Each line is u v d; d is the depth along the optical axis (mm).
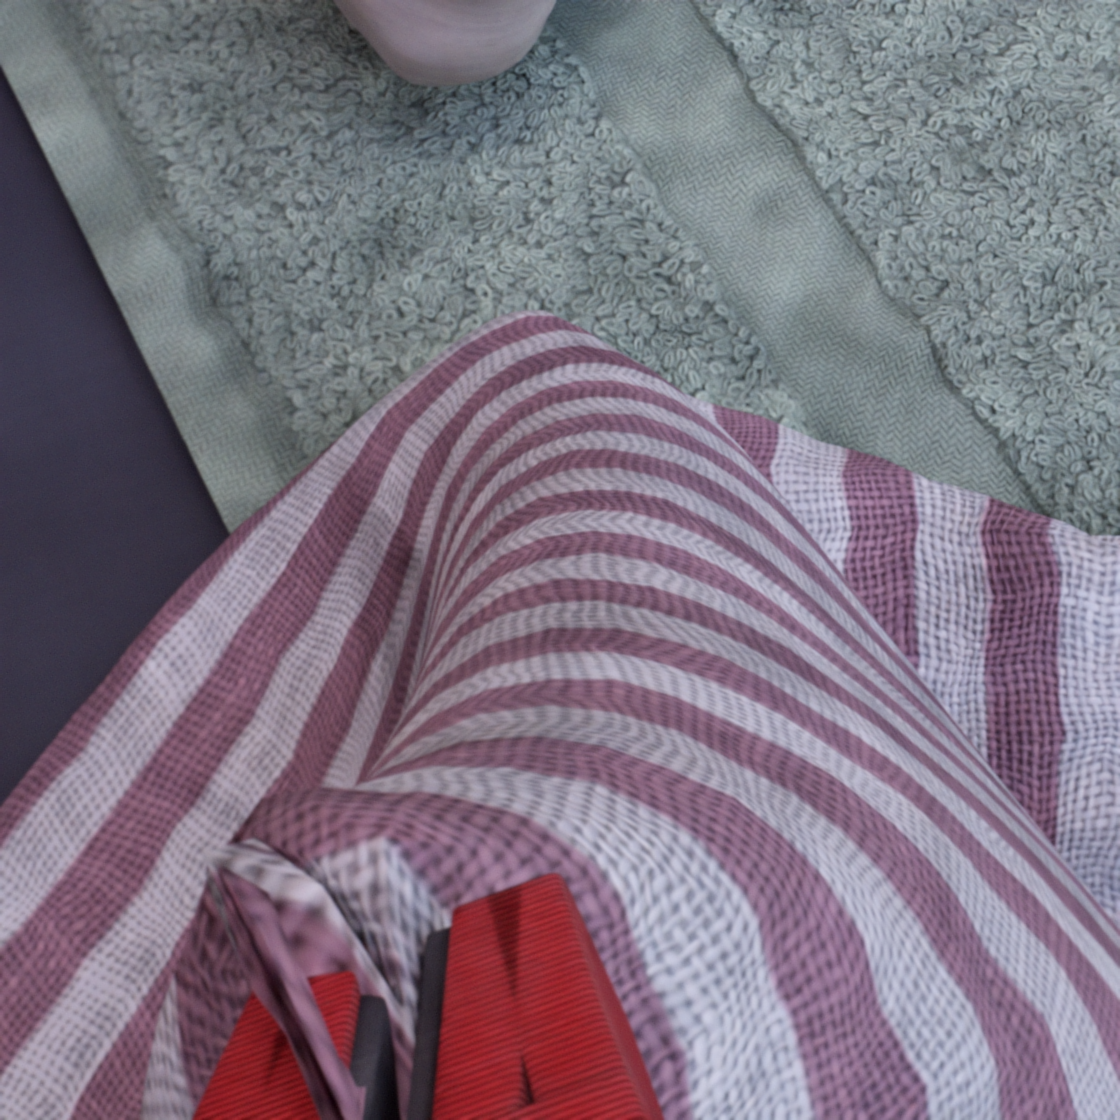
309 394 293
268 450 289
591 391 240
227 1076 80
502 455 227
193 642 269
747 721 136
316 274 302
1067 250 302
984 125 312
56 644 281
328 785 250
